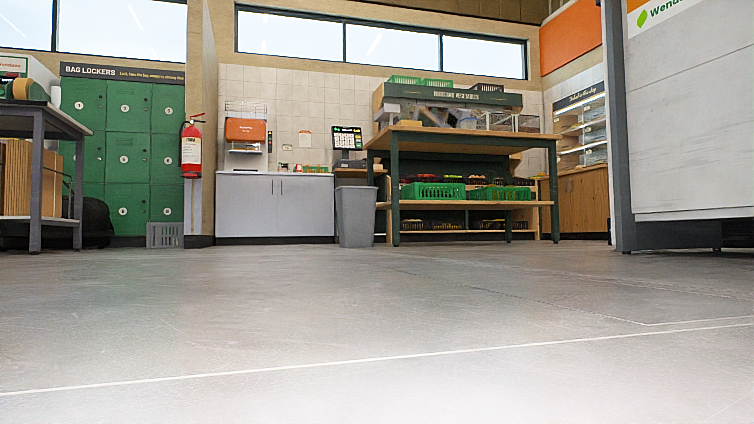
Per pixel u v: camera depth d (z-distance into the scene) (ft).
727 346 0.933
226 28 17.704
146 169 15.231
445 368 0.807
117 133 15.053
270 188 15.929
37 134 8.159
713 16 4.140
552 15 21.029
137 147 15.196
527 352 0.908
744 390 0.674
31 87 8.628
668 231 5.170
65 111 14.667
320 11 18.817
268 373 0.792
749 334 1.038
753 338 0.999
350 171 16.749
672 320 1.216
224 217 15.436
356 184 18.734
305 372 0.795
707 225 5.342
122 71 15.215
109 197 14.867
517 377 0.750
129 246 15.088
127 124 15.155
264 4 18.181
